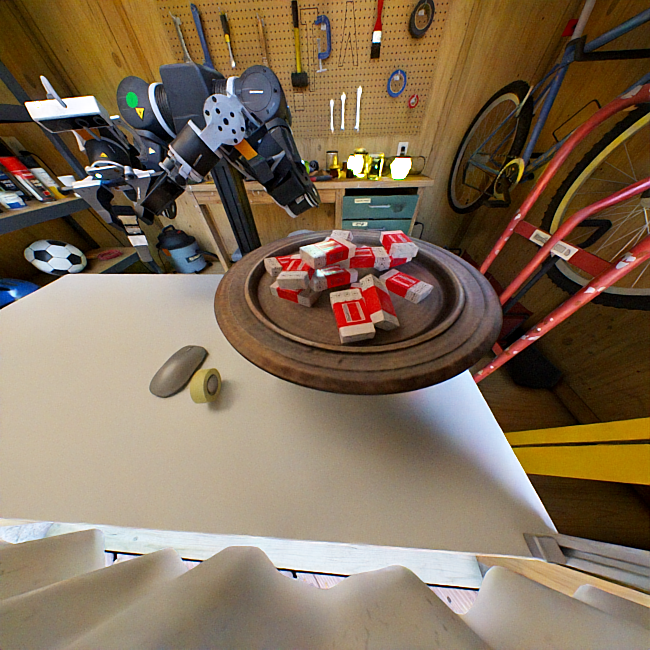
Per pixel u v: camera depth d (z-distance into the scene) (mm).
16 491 239
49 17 1140
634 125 586
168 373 322
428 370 157
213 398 304
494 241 1525
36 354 393
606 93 905
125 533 736
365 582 169
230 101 281
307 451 261
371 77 1220
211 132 292
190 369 342
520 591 152
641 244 305
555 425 963
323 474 243
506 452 255
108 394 327
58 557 171
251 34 1128
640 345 784
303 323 219
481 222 1668
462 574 649
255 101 414
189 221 1996
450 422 282
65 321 463
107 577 138
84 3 1100
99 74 1293
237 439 274
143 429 286
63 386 340
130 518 219
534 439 624
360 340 199
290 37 1128
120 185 356
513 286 527
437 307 233
